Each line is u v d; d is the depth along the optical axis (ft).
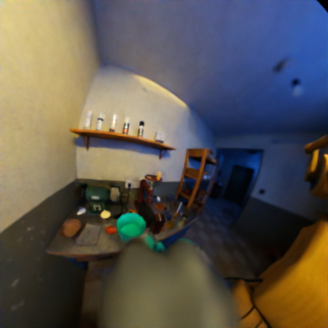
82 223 1.080
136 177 2.521
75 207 1.409
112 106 1.585
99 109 1.470
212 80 0.926
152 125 2.237
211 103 1.834
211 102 1.785
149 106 1.988
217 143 4.322
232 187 7.129
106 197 1.597
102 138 1.773
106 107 1.529
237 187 6.352
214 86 1.077
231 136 3.117
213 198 8.051
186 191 3.243
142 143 2.154
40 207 0.450
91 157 1.781
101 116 1.322
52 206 0.691
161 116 2.255
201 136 3.492
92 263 1.109
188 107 2.596
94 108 1.401
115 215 1.672
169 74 1.292
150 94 1.842
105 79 1.159
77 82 0.641
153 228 1.084
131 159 2.287
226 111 1.752
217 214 4.569
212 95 1.449
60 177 0.983
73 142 1.320
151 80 1.641
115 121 1.497
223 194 8.209
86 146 1.556
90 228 1.040
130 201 2.491
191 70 0.926
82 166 1.722
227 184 7.791
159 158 2.647
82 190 1.420
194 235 2.946
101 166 1.971
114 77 1.224
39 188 0.483
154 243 0.205
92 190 1.455
